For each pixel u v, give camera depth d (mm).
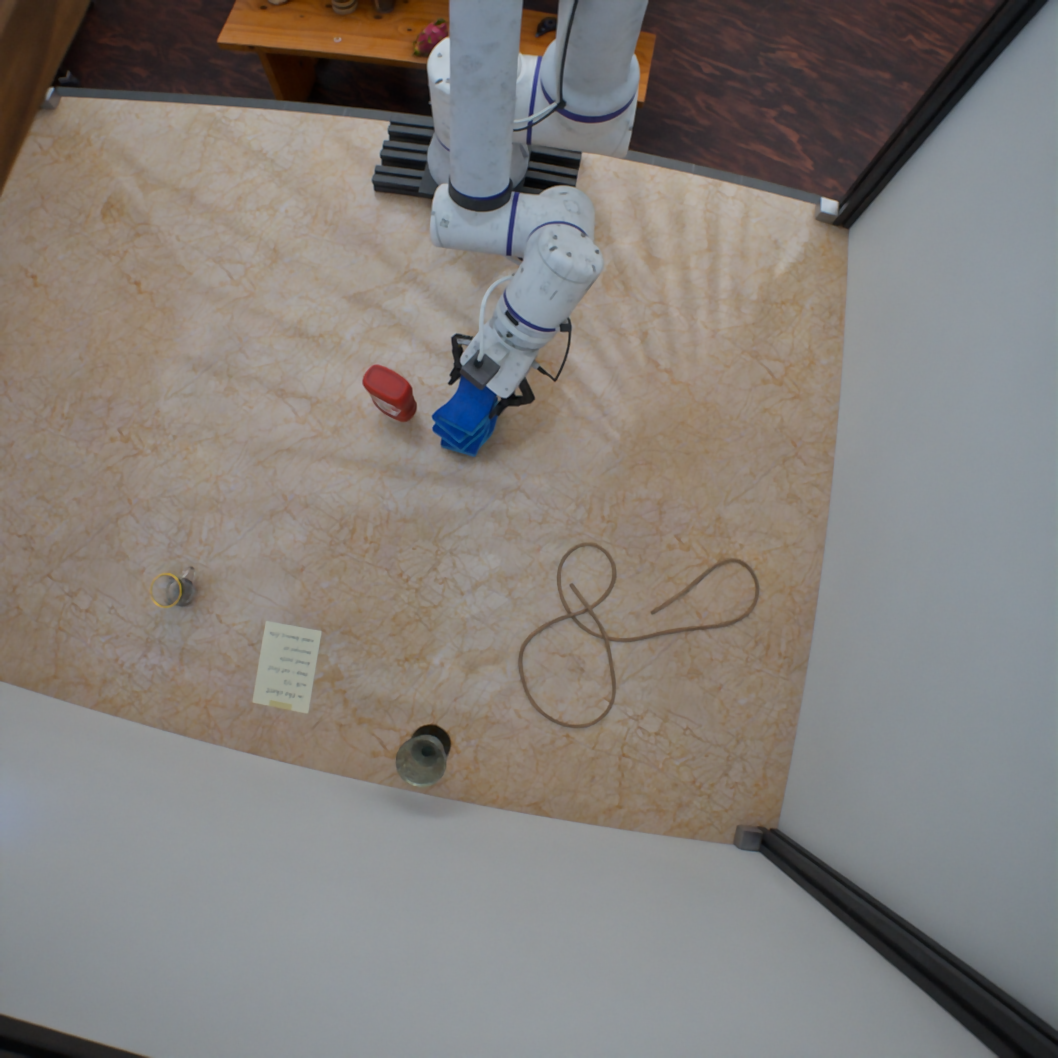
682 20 2475
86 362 1364
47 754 928
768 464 1346
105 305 1382
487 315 1383
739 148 2385
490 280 1395
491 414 1221
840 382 1374
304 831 910
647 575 1313
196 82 2412
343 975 555
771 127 2403
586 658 1290
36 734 1004
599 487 1336
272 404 1353
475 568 1311
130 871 648
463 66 814
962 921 691
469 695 1278
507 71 824
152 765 1025
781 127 2404
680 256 1408
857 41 2481
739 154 2381
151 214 1415
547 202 1051
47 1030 340
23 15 216
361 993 532
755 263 1409
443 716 1272
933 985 658
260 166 1432
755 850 1206
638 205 1425
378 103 2395
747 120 2405
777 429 1357
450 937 678
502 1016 537
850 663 1123
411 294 1389
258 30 1939
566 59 964
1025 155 817
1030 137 809
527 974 623
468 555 1315
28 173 1432
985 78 927
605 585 1309
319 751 1259
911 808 850
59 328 1375
